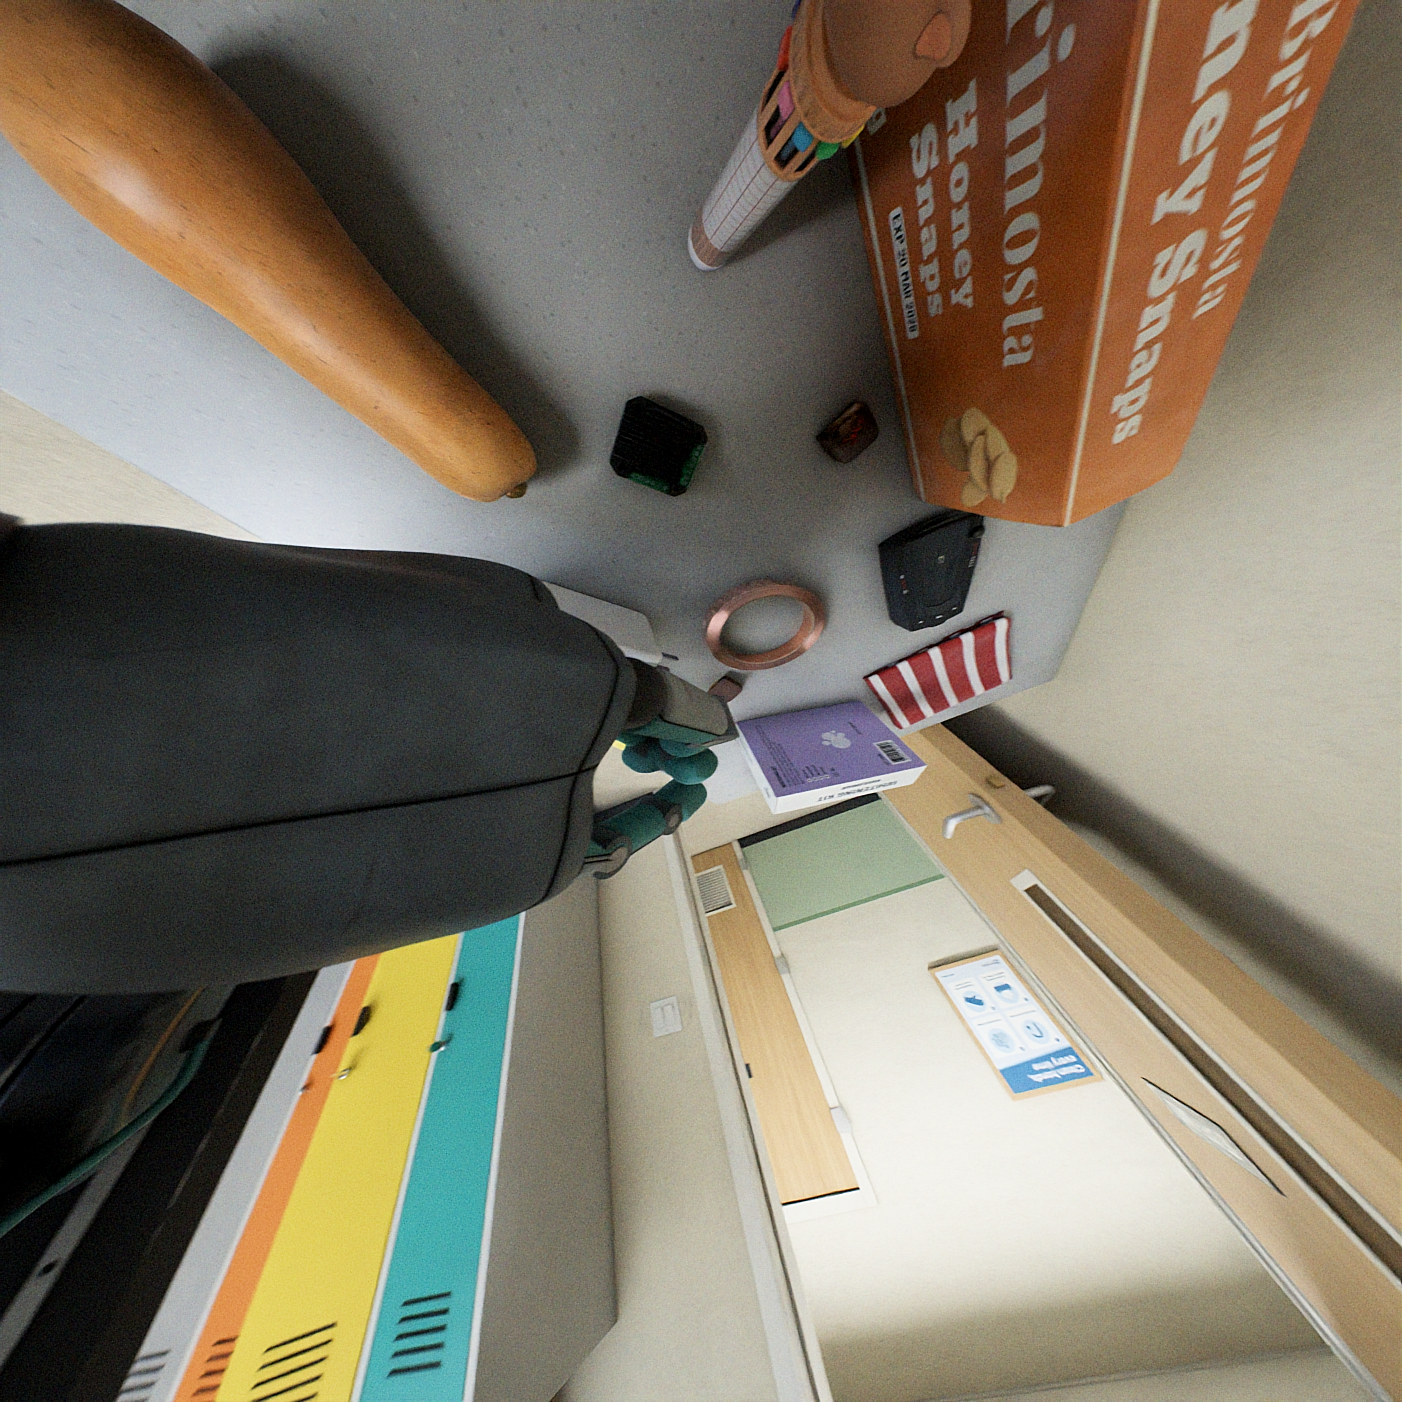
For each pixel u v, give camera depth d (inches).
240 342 5.63
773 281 6.41
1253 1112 18.46
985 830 26.87
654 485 8.03
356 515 7.59
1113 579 14.06
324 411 6.38
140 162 3.50
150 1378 36.42
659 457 7.61
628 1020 56.22
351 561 2.21
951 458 8.04
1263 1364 47.28
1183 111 3.51
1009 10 3.53
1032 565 13.11
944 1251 61.15
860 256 6.42
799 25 2.70
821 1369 34.55
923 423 7.99
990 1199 62.79
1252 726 13.05
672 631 11.72
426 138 4.76
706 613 11.39
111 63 3.20
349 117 4.55
